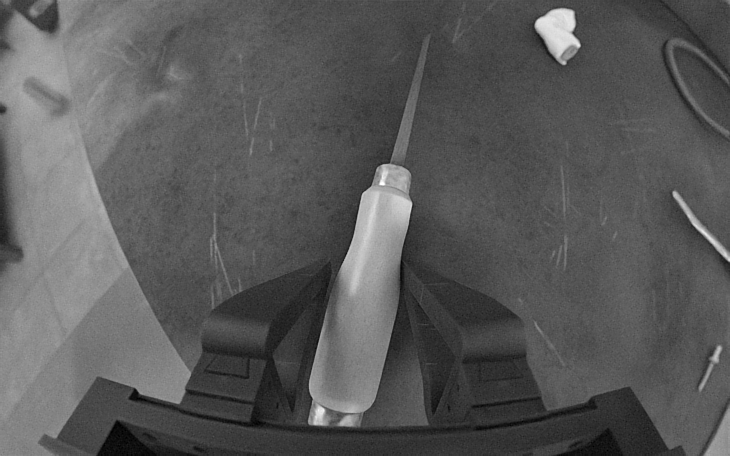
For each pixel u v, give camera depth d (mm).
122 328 177
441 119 180
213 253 160
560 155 176
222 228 163
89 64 201
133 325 178
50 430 151
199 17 207
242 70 190
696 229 156
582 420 51
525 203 168
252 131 178
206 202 167
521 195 169
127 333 176
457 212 166
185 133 178
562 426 51
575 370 145
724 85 213
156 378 170
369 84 186
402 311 154
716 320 148
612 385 141
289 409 86
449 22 203
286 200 167
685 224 166
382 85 186
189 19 207
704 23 211
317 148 175
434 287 101
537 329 151
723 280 155
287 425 57
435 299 90
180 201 167
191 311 152
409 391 144
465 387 64
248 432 52
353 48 194
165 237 162
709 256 160
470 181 171
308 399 142
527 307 154
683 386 137
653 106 192
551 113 184
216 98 184
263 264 159
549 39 187
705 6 195
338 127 178
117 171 172
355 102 183
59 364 167
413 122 179
